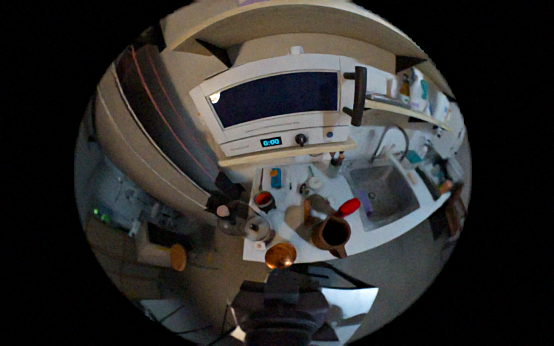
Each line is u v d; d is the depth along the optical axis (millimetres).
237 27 80
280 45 199
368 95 205
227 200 1304
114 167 835
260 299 51
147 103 285
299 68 129
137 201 1219
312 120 220
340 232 321
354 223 378
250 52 224
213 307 446
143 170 441
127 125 167
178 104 365
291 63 122
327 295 191
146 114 340
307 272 666
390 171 529
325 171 625
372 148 554
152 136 492
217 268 932
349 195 480
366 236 315
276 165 742
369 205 534
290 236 423
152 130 452
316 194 538
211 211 556
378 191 572
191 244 1177
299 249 373
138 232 551
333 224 352
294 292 50
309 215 446
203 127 505
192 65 221
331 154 491
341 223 284
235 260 1014
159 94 278
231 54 221
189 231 1381
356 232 347
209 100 182
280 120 226
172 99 331
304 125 232
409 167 426
